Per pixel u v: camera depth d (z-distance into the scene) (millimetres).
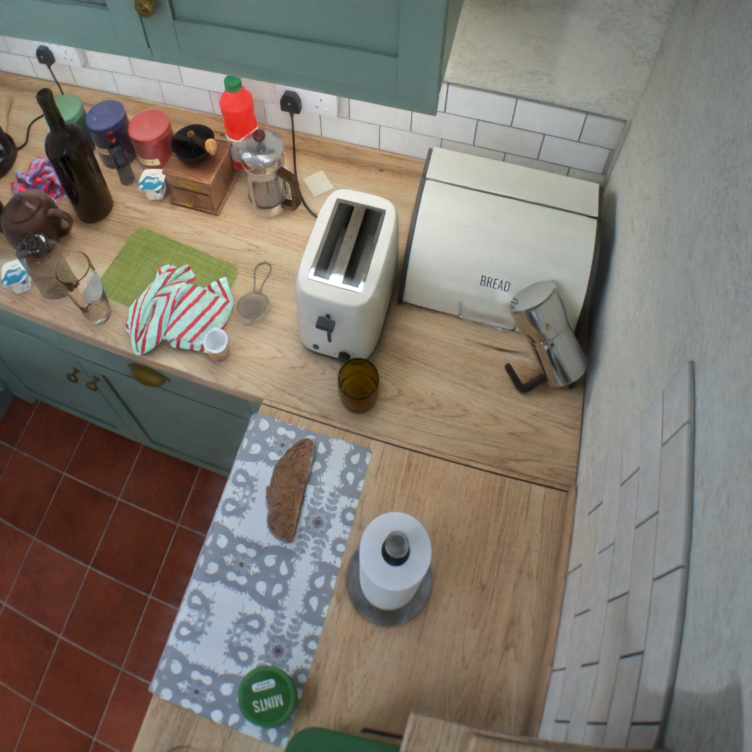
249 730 824
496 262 1188
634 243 1030
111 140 1427
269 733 822
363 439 1122
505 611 924
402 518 815
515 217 1200
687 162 820
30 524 1854
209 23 951
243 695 824
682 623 487
